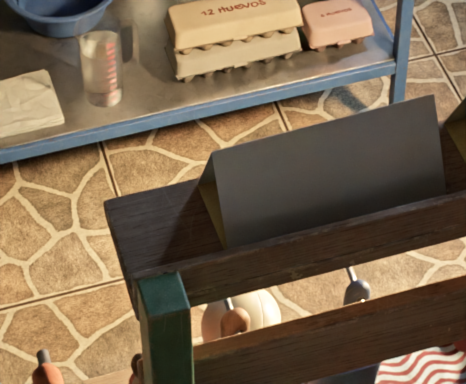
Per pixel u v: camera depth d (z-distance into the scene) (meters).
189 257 1.143
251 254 1.107
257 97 3.079
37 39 3.199
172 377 1.114
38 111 3.019
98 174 3.248
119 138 3.328
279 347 1.199
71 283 3.027
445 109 3.389
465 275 1.238
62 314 2.970
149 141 3.321
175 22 3.016
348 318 1.206
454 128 1.241
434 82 3.454
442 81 3.457
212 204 1.181
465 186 1.194
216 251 1.147
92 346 2.912
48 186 3.223
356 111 3.386
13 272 3.049
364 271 3.045
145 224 1.167
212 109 3.061
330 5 3.163
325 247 1.129
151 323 1.062
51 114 3.010
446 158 1.217
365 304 1.216
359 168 1.150
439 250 3.084
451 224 1.160
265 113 3.383
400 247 1.159
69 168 3.262
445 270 3.045
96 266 3.059
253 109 3.393
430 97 1.155
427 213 1.141
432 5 3.656
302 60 3.144
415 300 1.219
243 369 1.204
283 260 1.124
